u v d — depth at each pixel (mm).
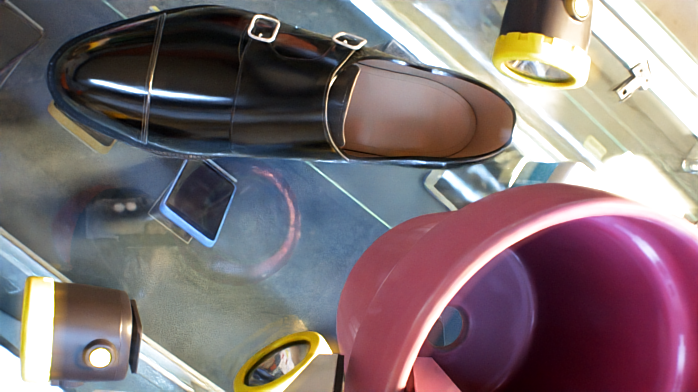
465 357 386
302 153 572
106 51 555
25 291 548
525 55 613
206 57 560
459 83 618
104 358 549
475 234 259
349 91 546
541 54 609
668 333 320
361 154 616
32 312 531
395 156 579
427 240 276
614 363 349
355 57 558
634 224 299
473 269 251
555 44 609
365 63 615
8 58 905
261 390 576
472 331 385
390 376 250
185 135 572
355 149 617
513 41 620
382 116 618
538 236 355
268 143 568
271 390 573
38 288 544
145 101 558
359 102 616
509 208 265
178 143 579
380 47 791
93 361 548
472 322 384
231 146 575
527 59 617
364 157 581
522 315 390
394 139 620
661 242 298
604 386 351
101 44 557
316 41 567
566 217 258
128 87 555
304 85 547
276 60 556
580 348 367
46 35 1007
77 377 556
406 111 620
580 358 366
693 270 293
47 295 546
